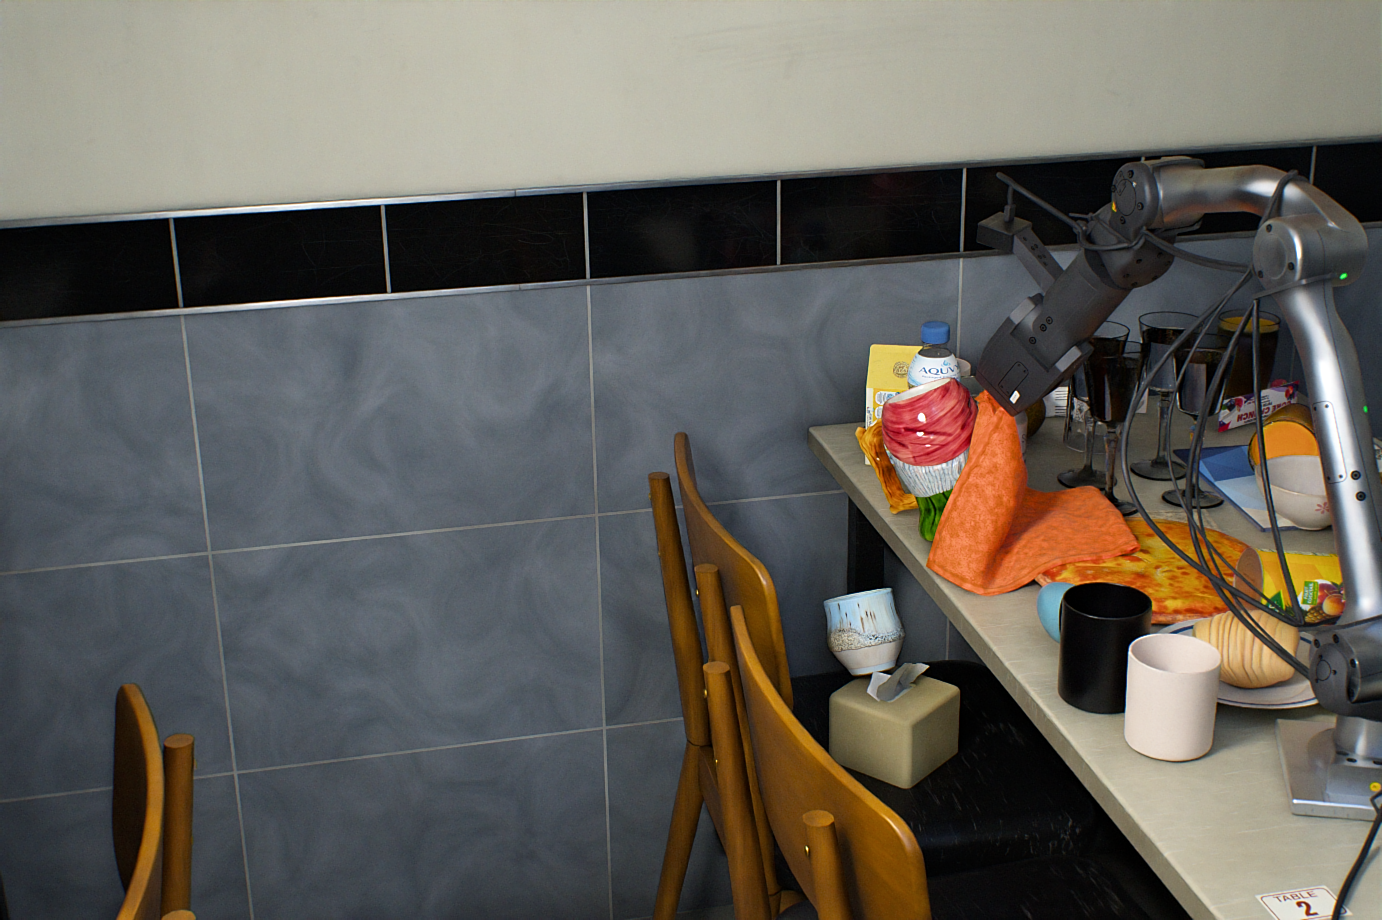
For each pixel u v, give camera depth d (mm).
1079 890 1946
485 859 2598
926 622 2623
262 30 2162
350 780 2510
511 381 2367
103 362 2245
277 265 2251
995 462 1998
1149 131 2450
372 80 2209
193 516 2336
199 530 2344
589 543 2468
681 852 2447
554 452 2413
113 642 2370
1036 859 2014
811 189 2367
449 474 2391
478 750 2537
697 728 2365
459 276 2305
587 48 2251
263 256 2244
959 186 2409
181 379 2273
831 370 2458
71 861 2461
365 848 2551
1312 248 1542
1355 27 2463
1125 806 1572
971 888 1953
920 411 2035
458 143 2257
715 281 2381
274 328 2277
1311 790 1561
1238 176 1634
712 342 2408
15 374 2227
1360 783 1548
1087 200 2455
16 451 2259
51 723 2389
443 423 2366
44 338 2220
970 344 2490
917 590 2602
